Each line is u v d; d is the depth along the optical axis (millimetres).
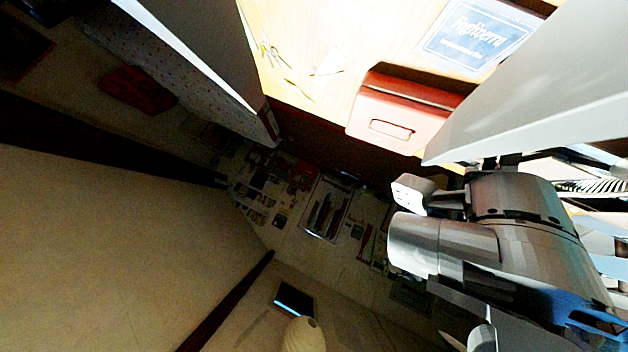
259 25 318
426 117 264
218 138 3422
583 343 1321
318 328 1186
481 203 134
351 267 3309
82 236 1048
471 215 138
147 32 1380
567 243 93
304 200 3691
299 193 3736
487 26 179
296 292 2537
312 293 2687
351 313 2653
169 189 2084
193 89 1643
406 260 138
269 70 427
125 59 1667
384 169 2265
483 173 150
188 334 1170
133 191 1607
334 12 242
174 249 1548
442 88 273
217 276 1767
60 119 1276
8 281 728
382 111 295
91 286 931
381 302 3140
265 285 2290
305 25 279
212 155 3844
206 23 50
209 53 54
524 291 95
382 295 3174
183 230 1808
